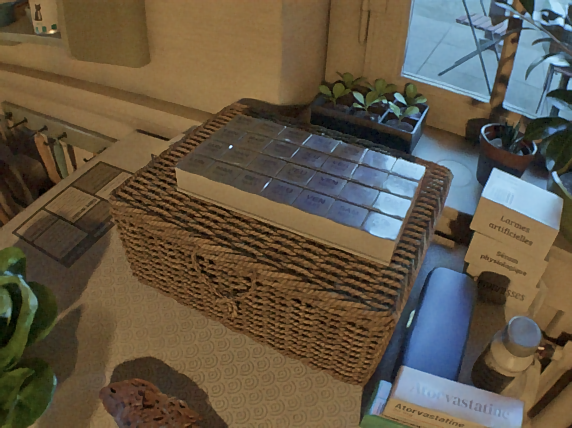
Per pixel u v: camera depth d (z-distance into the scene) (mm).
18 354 366
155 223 412
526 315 491
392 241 362
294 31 620
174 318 480
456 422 334
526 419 712
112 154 718
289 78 661
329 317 366
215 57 660
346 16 690
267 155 451
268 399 412
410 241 405
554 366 610
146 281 501
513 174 566
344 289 361
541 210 433
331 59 751
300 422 394
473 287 476
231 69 660
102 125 862
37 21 569
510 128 547
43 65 884
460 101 669
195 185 430
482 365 402
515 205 437
